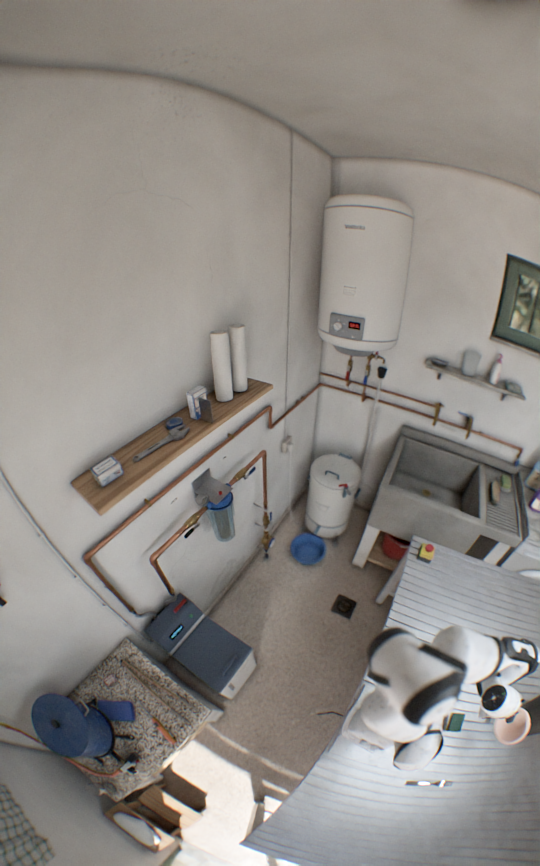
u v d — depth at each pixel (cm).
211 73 31.4
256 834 25.5
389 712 33.5
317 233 131.4
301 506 243.8
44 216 35.1
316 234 130.9
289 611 168.4
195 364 94.0
